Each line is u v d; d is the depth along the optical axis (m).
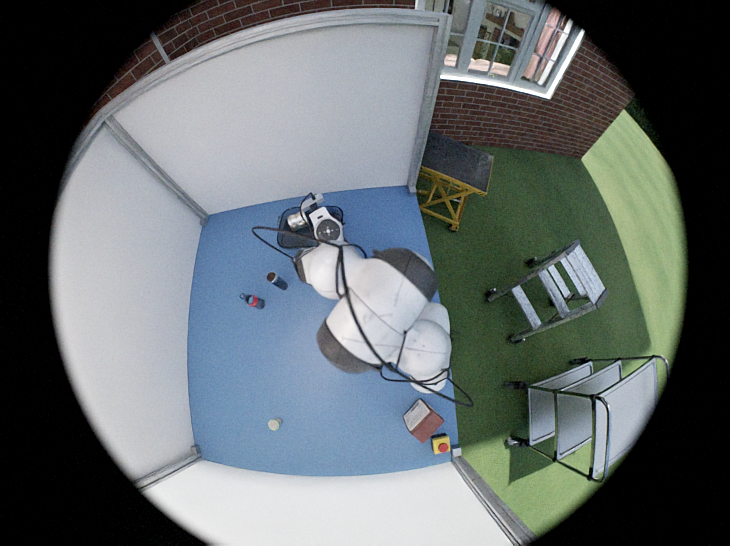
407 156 0.973
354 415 0.799
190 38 0.758
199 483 0.491
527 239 1.900
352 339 0.290
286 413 0.798
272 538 0.312
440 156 1.429
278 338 0.912
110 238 0.502
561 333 1.569
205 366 0.857
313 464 0.716
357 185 1.145
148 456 0.435
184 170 0.793
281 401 0.816
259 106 0.624
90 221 0.407
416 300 0.299
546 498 1.002
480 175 1.371
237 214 1.144
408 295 0.293
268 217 1.127
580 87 1.323
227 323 0.933
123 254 0.566
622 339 1.473
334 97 0.651
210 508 0.372
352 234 1.078
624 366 1.364
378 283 0.301
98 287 0.439
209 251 1.067
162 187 0.782
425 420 0.622
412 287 0.295
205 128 0.637
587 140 2.036
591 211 2.049
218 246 1.076
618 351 1.434
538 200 2.074
